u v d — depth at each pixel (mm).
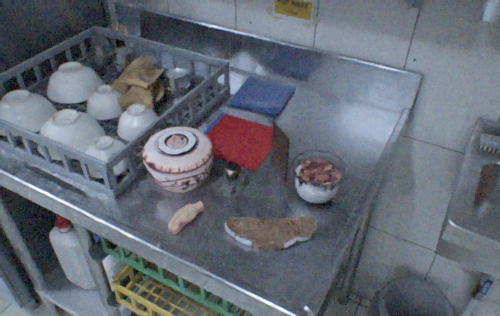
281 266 800
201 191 949
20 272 1524
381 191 1387
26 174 992
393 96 1162
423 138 1207
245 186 960
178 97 1167
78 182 972
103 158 954
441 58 1060
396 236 1465
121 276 1219
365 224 1401
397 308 1527
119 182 940
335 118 1160
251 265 801
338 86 1228
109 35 1365
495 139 1053
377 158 1034
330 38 1174
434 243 1401
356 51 1158
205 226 873
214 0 1288
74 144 1006
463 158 1087
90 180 943
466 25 991
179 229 851
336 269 781
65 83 1183
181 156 888
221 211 904
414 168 1277
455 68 1057
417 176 1288
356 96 1218
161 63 1332
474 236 872
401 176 1316
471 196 947
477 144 1086
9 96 1107
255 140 1077
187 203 922
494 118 1079
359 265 1642
